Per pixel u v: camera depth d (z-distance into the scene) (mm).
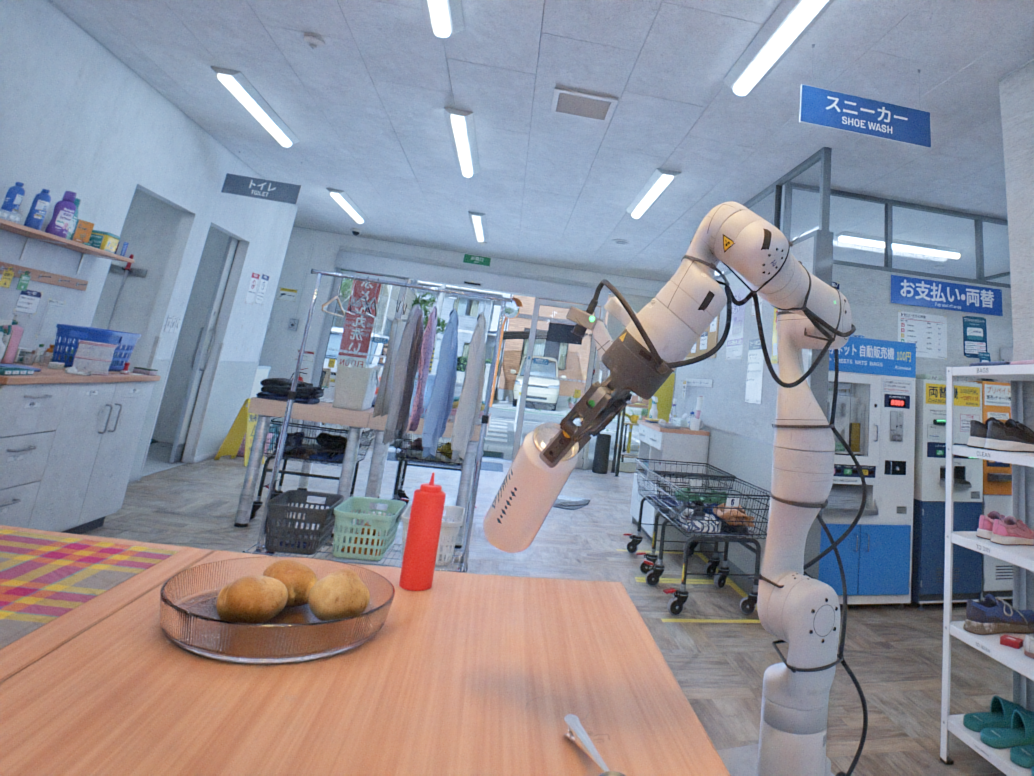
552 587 1159
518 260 8982
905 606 3693
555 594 1122
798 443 941
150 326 4545
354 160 5168
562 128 4061
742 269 759
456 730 641
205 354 5561
